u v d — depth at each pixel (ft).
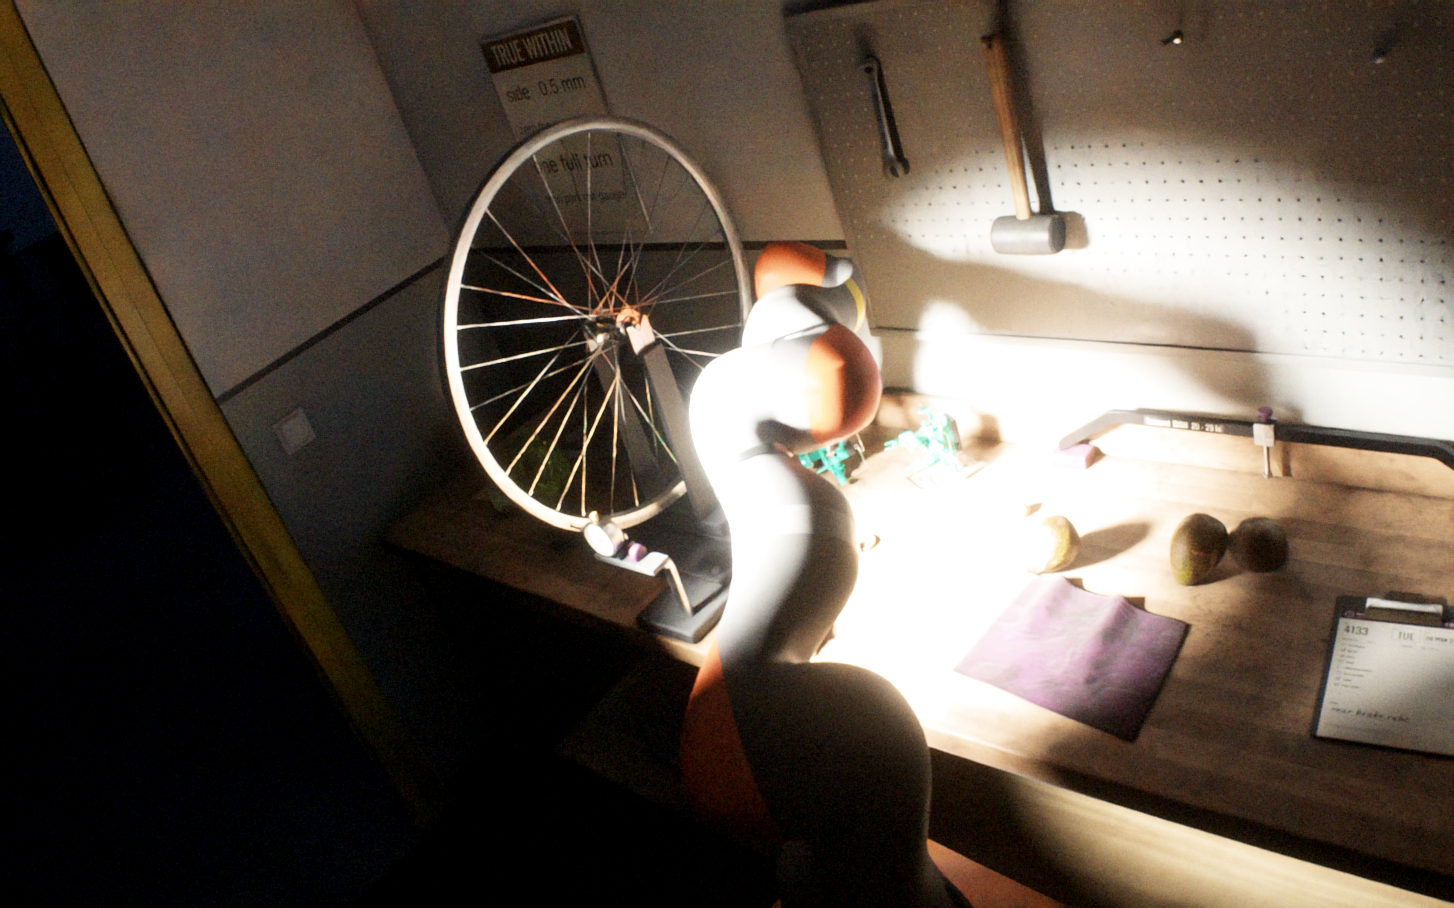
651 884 7.599
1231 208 4.266
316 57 7.311
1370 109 3.675
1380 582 4.003
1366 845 3.084
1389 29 3.476
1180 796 3.516
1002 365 5.596
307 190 7.399
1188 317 4.677
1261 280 4.347
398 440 8.201
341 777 9.720
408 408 8.239
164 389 6.798
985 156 4.911
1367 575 4.061
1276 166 4.041
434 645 8.640
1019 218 4.799
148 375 6.715
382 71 7.715
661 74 5.993
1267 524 4.156
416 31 7.192
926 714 4.265
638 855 7.881
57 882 9.471
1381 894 5.040
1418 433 4.265
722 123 5.912
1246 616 4.119
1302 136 3.905
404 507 8.303
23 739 12.047
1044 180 4.780
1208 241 4.415
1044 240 4.704
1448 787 3.135
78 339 24.597
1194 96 4.109
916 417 6.112
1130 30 4.131
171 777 10.489
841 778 3.081
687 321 7.064
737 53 5.567
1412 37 3.437
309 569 7.775
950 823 6.477
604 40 6.123
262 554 7.452
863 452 6.153
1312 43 3.688
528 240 7.707
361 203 7.734
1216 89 4.033
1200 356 4.727
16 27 5.814
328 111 7.440
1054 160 4.690
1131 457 5.288
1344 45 3.614
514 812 8.672
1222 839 5.703
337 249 7.634
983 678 4.322
